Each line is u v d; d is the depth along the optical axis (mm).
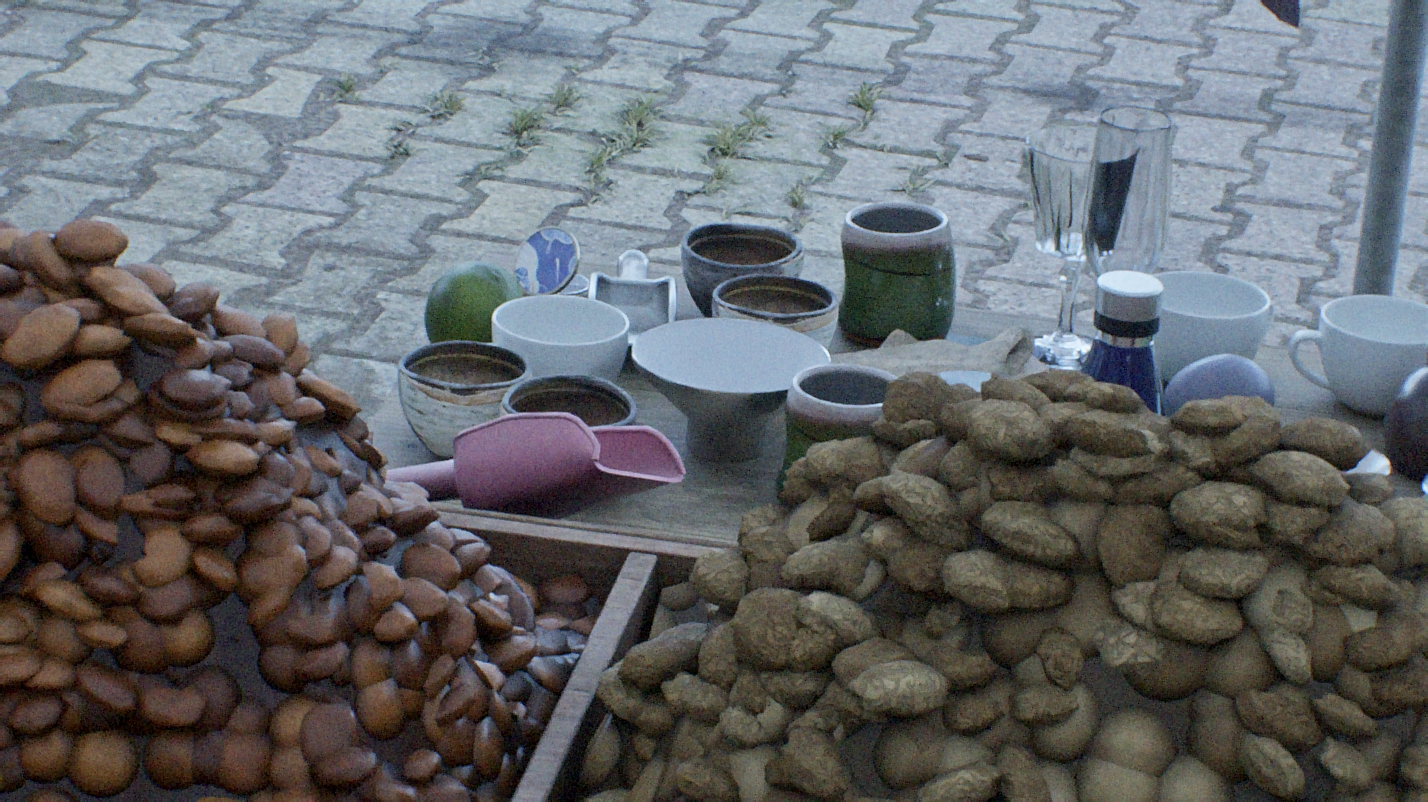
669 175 5653
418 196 5516
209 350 1683
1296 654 1571
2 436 1658
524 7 6333
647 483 2303
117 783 1628
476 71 6023
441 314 2929
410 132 5754
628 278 3051
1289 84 6227
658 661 1694
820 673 1620
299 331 5033
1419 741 1574
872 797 1587
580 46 6167
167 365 1674
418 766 1674
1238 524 1570
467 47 6123
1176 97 6131
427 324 2945
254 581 1640
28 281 1707
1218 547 1575
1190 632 1563
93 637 1621
